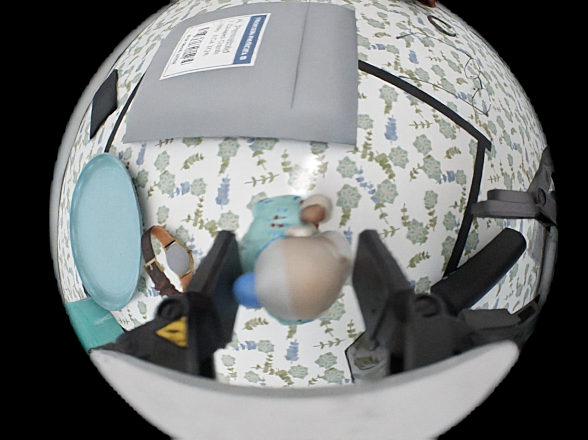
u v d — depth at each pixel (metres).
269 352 0.242
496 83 0.233
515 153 0.235
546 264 0.062
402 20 0.234
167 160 0.240
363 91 0.237
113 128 0.240
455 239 0.239
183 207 0.241
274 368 0.243
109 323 0.220
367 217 0.239
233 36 0.178
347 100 0.193
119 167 0.228
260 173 0.240
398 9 0.233
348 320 0.241
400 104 0.237
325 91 0.185
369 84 0.237
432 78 0.236
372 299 0.073
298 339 0.242
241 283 0.076
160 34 0.237
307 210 0.080
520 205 0.066
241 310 0.242
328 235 0.105
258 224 0.104
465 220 0.238
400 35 0.235
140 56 0.238
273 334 0.242
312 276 0.071
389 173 0.238
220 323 0.064
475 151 0.237
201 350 0.056
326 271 0.074
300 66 0.183
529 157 0.235
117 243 0.235
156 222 0.241
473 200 0.238
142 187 0.241
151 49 0.238
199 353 0.056
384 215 0.239
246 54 0.179
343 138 0.205
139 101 0.187
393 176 0.238
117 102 0.240
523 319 0.070
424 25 0.233
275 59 0.183
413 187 0.238
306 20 0.182
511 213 0.070
